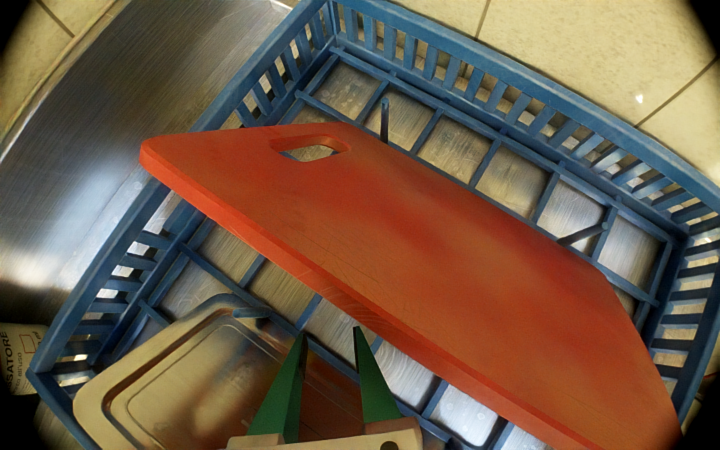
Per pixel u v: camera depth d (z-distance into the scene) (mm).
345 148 309
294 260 139
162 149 160
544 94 305
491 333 149
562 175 365
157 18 331
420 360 129
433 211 253
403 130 404
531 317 177
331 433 273
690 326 268
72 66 280
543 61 341
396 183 272
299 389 183
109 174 383
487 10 330
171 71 385
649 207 339
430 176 338
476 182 368
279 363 309
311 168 221
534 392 126
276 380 173
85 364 322
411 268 167
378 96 403
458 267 191
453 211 274
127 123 369
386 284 146
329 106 418
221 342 302
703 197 276
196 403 249
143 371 249
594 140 315
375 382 163
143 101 373
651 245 351
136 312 359
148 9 316
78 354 304
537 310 188
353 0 344
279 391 164
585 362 161
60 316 267
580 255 340
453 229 239
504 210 357
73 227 371
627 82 298
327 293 137
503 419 317
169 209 373
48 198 324
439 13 367
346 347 344
